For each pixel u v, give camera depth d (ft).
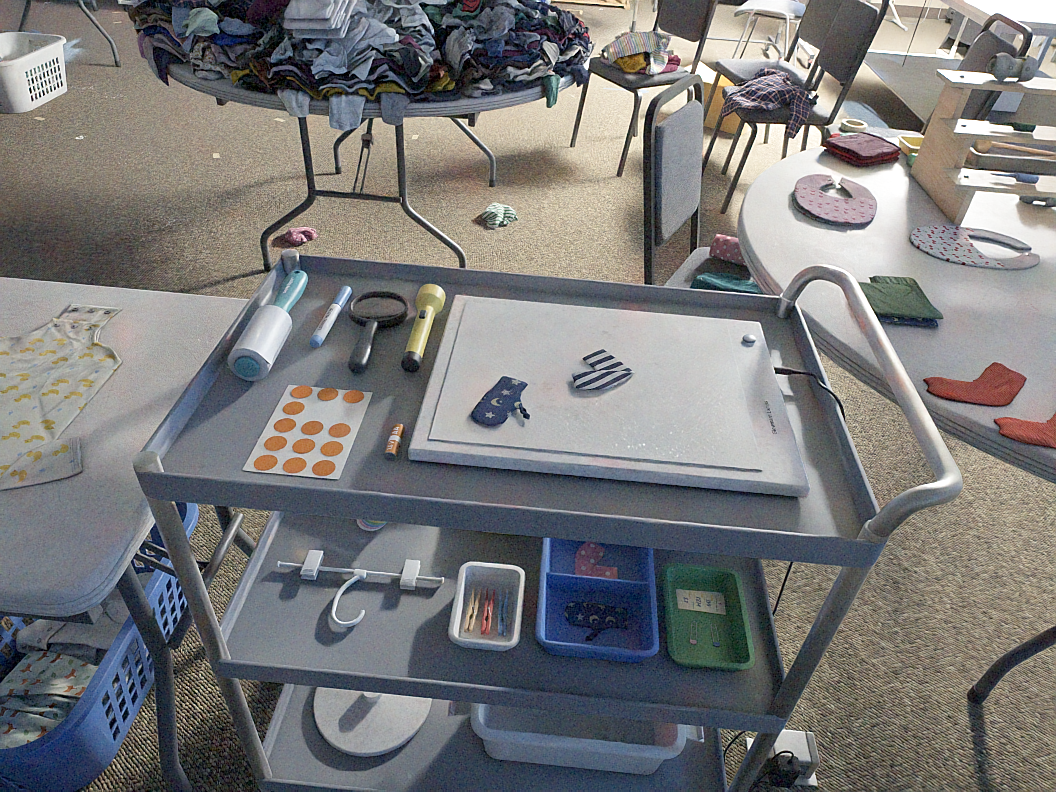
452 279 3.673
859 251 5.010
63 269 8.820
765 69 10.934
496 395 2.866
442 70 6.969
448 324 3.265
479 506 2.428
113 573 2.732
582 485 2.628
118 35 16.858
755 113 10.307
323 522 3.899
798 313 3.500
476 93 7.063
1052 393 3.847
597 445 2.694
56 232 9.516
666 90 5.616
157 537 5.254
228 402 2.869
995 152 6.710
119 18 18.037
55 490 2.940
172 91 14.057
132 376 3.525
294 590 3.558
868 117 15.277
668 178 5.813
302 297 3.491
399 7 6.977
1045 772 4.733
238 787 4.384
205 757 4.508
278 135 12.600
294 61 6.606
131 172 11.085
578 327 3.299
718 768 4.129
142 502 2.922
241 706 3.449
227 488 2.467
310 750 4.092
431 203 10.839
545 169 12.100
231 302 4.075
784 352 3.361
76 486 2.962
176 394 3.440
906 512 2.313
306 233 9.708
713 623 3.533
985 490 6.747
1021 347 4.179
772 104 10.366
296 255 3.614
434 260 9.510
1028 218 5.613
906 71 15.442
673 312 3.576
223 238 9.646
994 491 6.743
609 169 12.258
